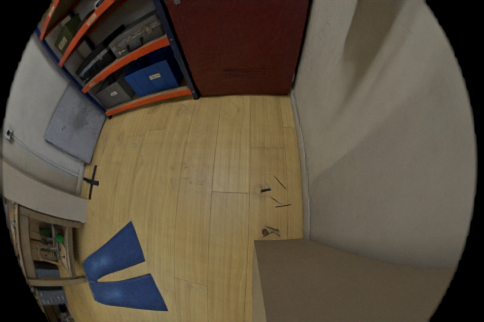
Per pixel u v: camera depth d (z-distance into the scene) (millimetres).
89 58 389
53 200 335
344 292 102
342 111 311
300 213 614
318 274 182
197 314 472
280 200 644
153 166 760
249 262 563
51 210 296
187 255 589
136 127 883
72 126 596
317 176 495
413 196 89
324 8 236
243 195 668
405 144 111
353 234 244
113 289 483
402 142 118
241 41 514
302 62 555
